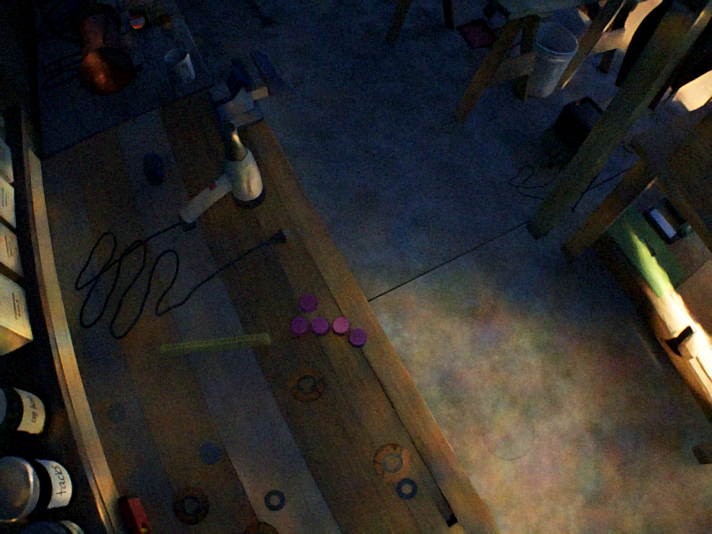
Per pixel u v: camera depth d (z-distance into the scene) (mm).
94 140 1132
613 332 1884
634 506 1551
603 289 1975
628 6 2039
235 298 955
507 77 2139
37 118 1324
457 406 1724
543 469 1622
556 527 1521
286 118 2323
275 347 914
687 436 1678
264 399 866
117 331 907
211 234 1020
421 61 2573
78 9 1174
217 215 1043
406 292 1926
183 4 2778
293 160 2203
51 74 1337
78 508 553
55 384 632
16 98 1175
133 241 1003
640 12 3083
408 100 2420
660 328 1669
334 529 766
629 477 1605
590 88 2576
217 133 1152
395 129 2321
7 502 446
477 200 2150
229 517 763
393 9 2801
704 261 1772
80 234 1004
